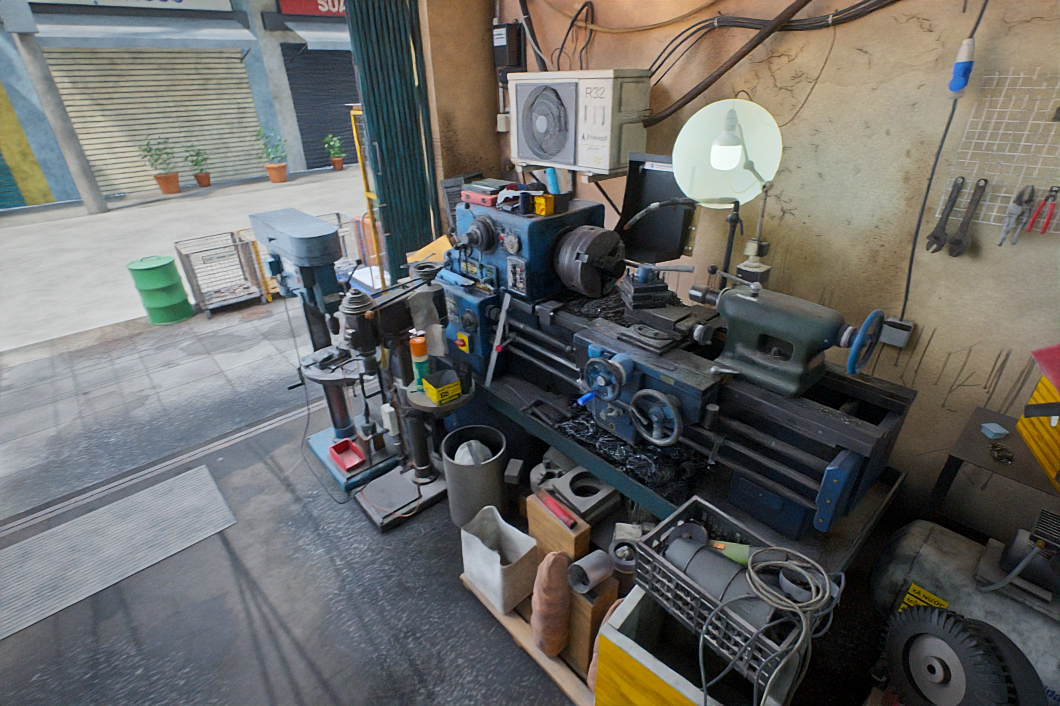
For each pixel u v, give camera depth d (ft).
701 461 5.739
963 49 4.903
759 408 4.614
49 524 7.705
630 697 4.206
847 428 4.138
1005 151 5.084
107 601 6.519
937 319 5.992
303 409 10.257
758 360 4.800
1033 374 5.505
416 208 10.337
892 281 6.206
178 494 8.193
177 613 6.348
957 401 6.120
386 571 6.822
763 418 4.730
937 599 4.532
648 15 7.363
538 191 6.269
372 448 8.127
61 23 26.350
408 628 6.102
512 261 6.416
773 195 6.913
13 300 16.146
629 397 5.272
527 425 6.591
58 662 5.833
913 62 5.377
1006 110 4.942
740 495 5.198
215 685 5.571
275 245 7.254
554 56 8.871
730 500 5.319
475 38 9.524
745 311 4.800
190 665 5.771
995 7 4.802
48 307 15.539
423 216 10.406
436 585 6.613
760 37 6.090
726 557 4.000
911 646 3.799
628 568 5.245
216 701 5.425
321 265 6.921
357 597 6.487
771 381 4.697
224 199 29.693
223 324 14.036
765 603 3.597
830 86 6.003
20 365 12.233
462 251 7.273
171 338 13.337
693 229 6.582
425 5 8.727
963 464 6.298
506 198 6.734
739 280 4.847
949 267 5.740
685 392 4.785
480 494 7.035
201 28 29.968
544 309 6.368
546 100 7.700
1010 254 5.318
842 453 4.179
